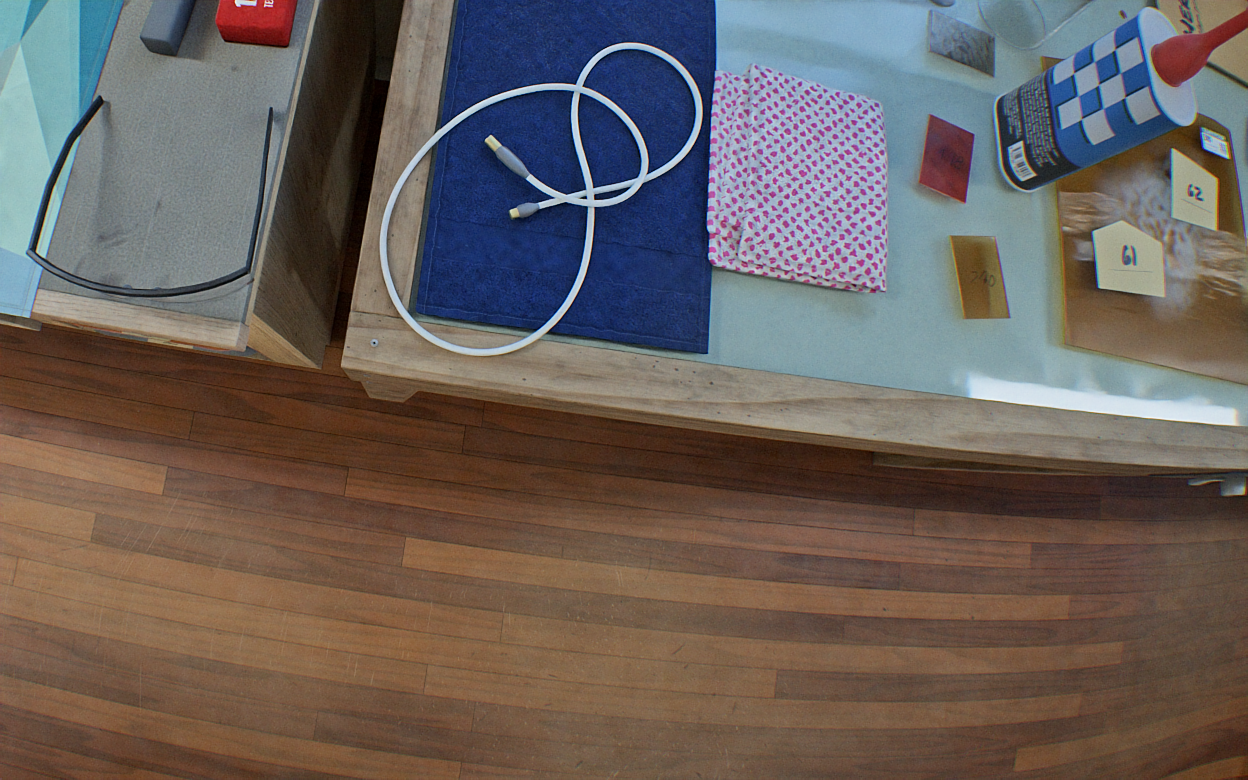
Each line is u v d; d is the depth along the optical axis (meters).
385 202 0.550
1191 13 0.628
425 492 1.303
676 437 1.337
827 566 1.272
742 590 1.261
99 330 1.237
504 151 0.549
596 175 0.555
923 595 1.256
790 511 1.300
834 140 0.556
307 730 1.186
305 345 0.999
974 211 0.567
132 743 1.171
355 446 1.323
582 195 0.546
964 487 1.313
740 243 0.537
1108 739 1.152
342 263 1.386
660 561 1.275
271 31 0.518
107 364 1.355
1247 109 0.612
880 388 0.517
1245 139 0.600
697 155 0.562
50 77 0.530
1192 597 1.231
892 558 1.276
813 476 1.319
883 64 0.603
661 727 1.194
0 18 0.544
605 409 0.544
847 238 0.531
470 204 0.547
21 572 1.246
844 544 1.284
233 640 1.226
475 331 0.525
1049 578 1.259
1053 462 0.550
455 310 0.525
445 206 0.546
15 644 1.211
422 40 0.589
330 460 1.316
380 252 0.536
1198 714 1.143
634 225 0.545
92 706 1.186
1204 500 1.294
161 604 1.239
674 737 1.189
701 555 1.278
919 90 0.597
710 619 1.246
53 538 1.265
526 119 0.567
